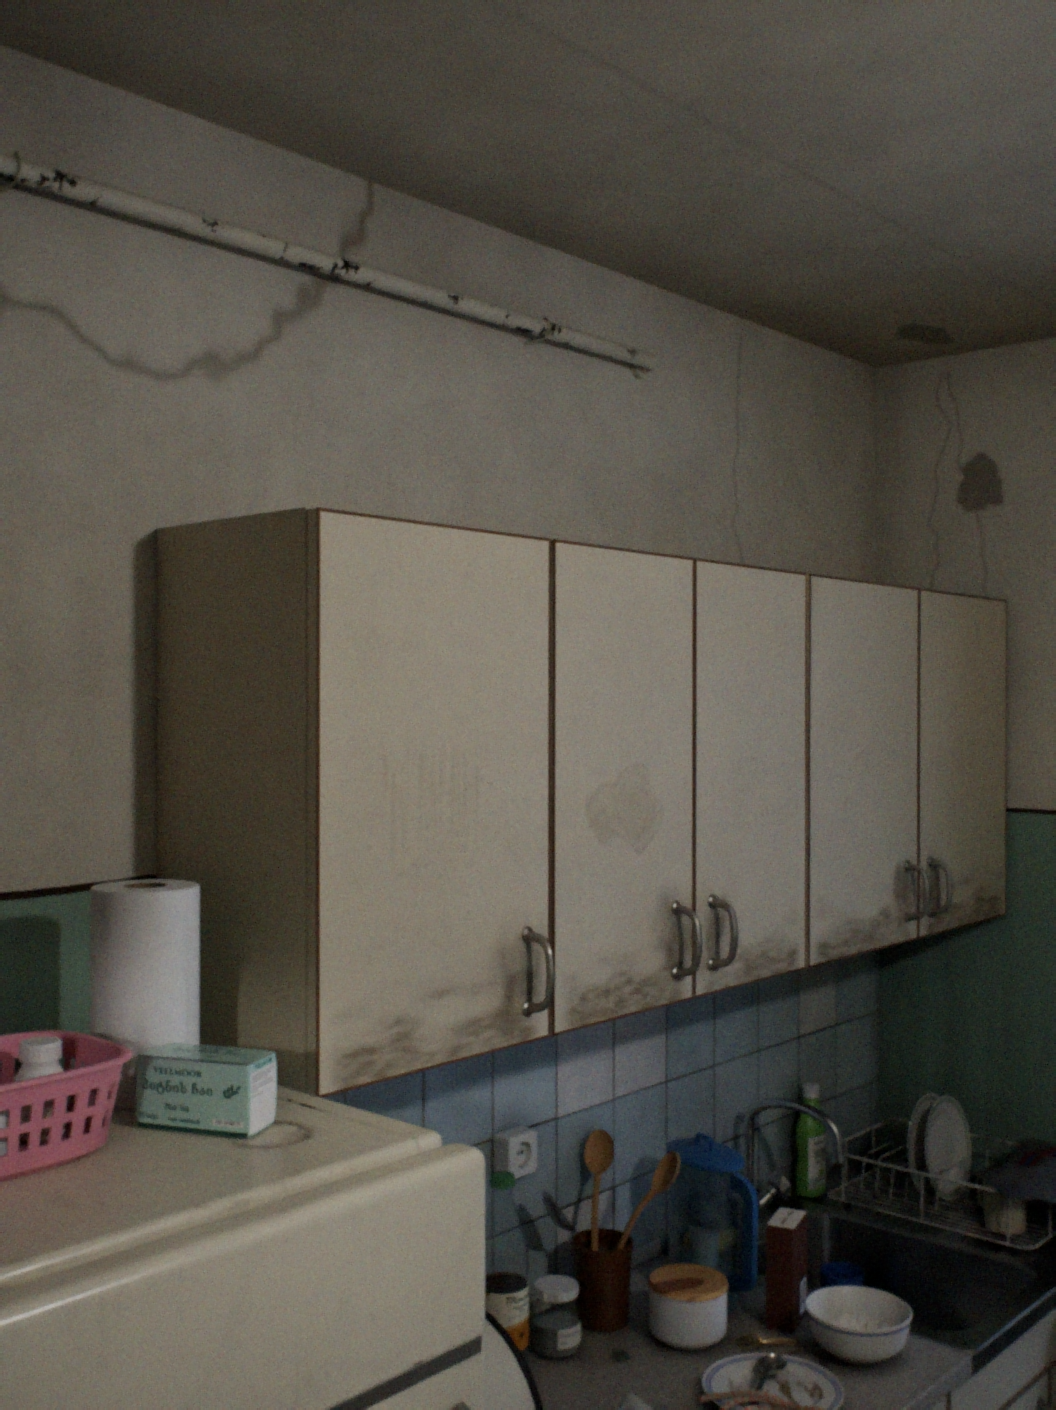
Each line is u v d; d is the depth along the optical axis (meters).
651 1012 2.520
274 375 1.902
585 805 1.907
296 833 1.581
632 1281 2.416
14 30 1.576
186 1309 1.092
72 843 1.681
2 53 1.612
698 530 2.641
